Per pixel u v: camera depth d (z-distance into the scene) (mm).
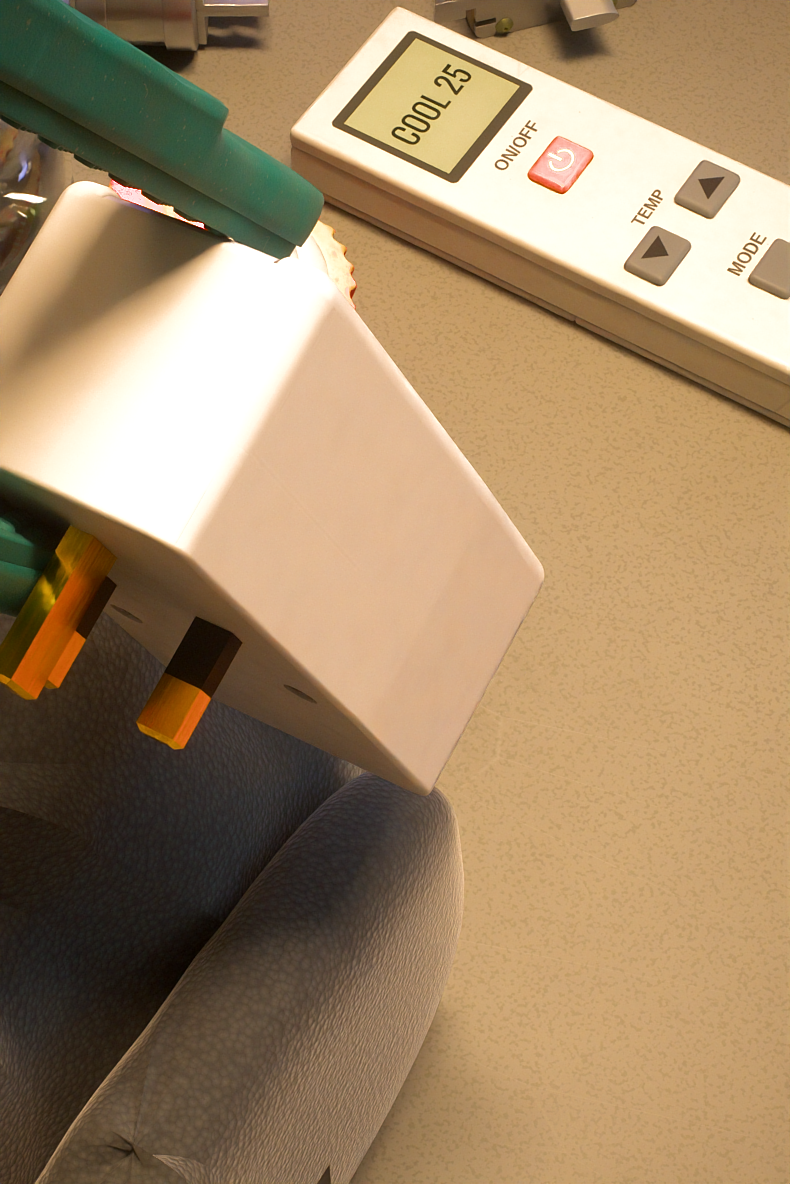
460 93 691
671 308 655
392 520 396
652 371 671
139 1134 451
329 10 735
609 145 682
